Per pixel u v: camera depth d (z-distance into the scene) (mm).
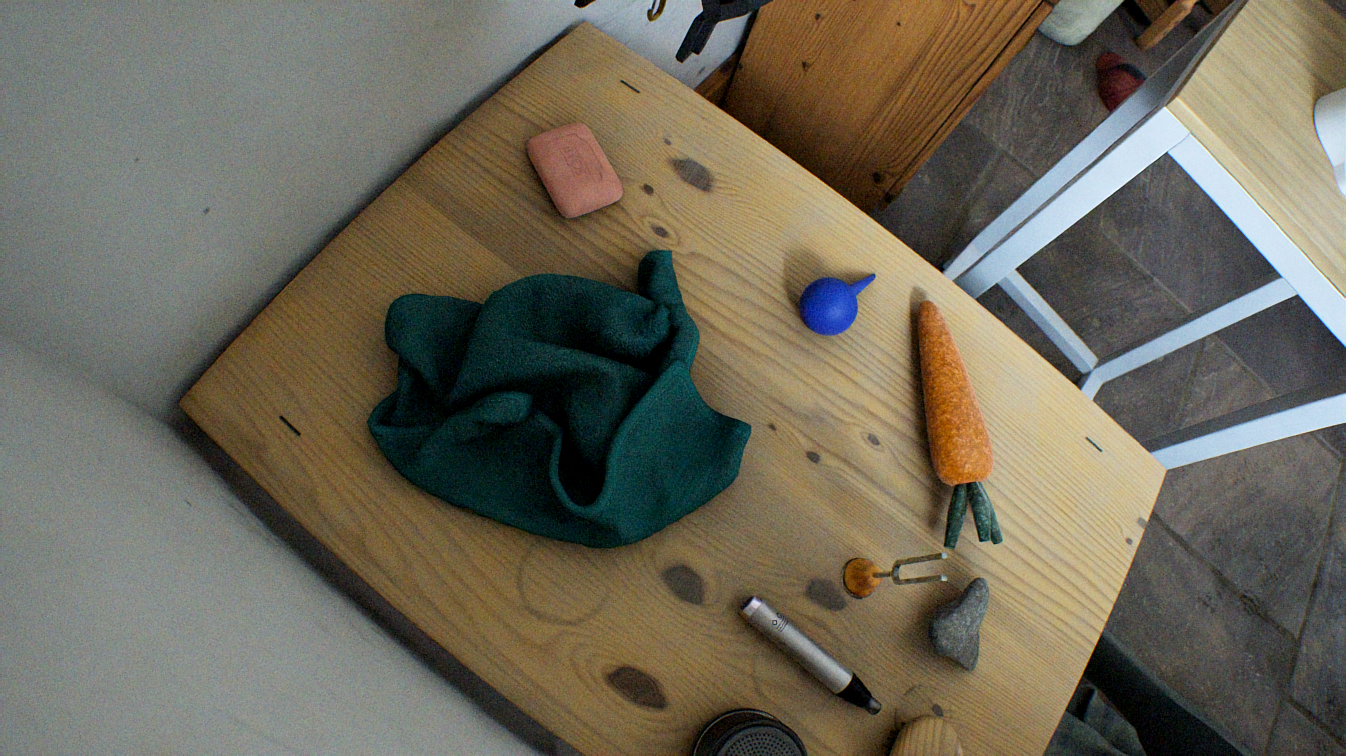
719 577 573
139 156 367
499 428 564
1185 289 1600
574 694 528
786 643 545
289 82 441
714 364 625
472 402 554
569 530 536
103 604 196
